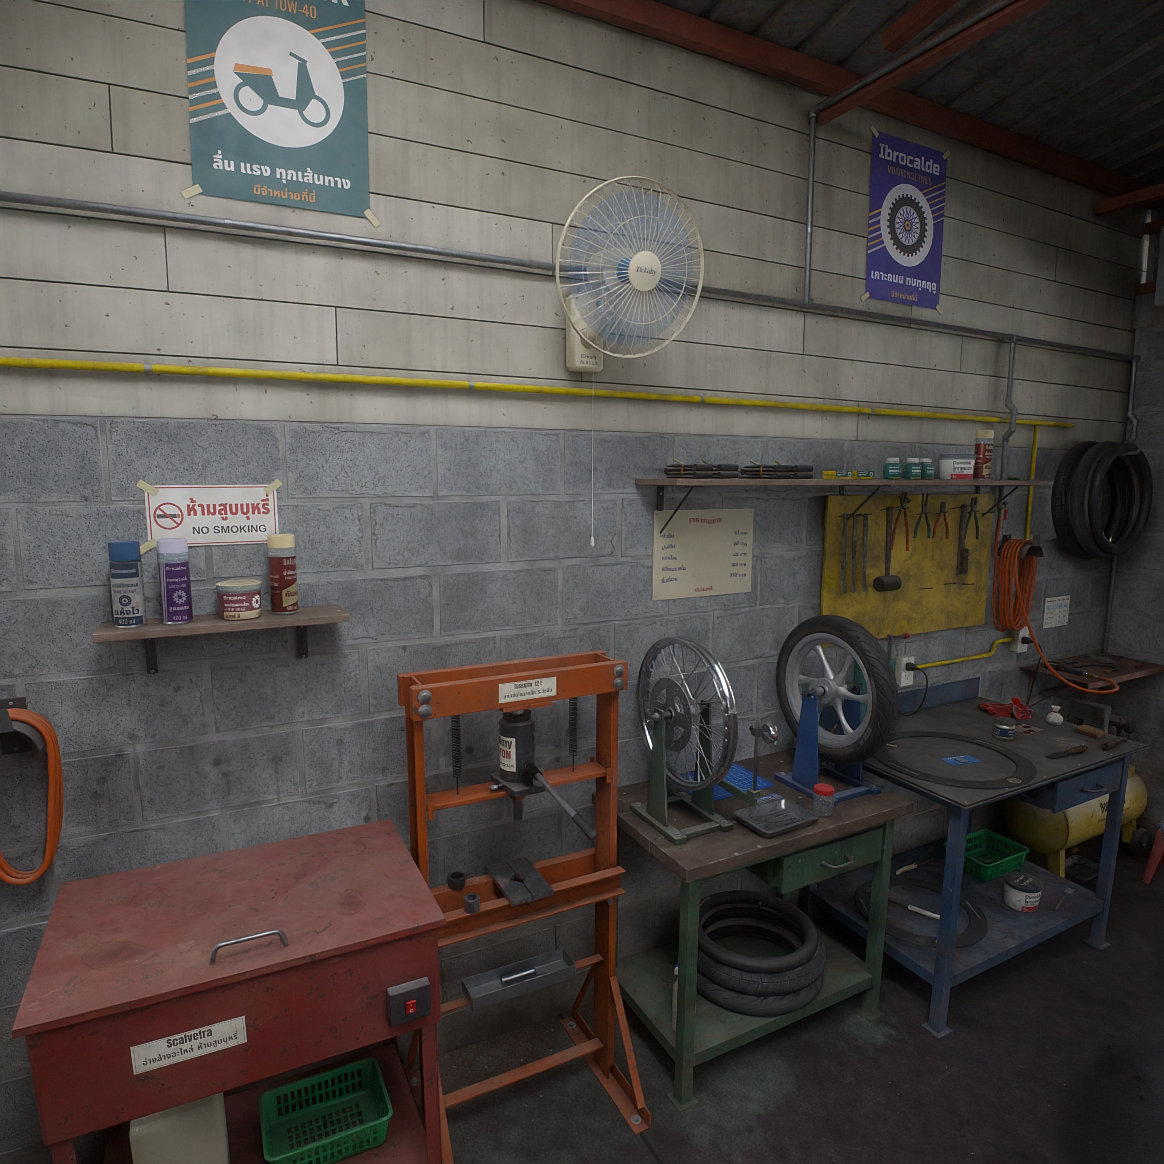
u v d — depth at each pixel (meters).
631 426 2.337
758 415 2.563
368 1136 1.742
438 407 2.049
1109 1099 2.116
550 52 2.054
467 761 2.220
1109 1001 2.530
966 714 3.076
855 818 2.245
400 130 1.902
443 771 2.191
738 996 2.276
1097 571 3.674
